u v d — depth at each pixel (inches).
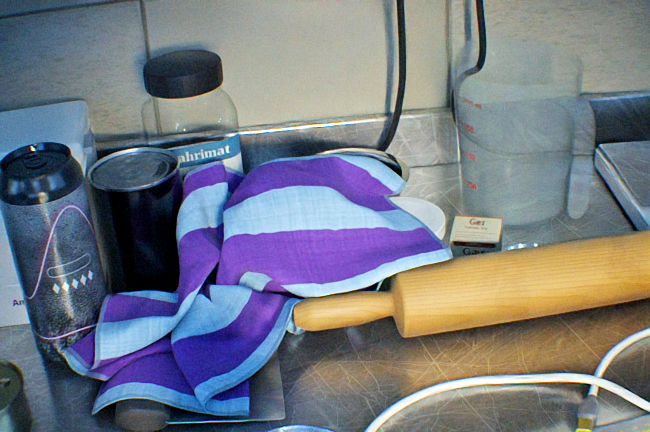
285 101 38.07
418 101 38.75
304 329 29.67
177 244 29.15
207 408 25.91
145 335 26.80
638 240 29.01
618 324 28.84
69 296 27.22
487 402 26.15
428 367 27.73
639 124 39.38
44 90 36.58
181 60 32.48
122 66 36.54
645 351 27.53
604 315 29.32
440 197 36.78
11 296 30.10
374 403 26.46
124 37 36.00
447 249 28.49
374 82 38.14
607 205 35.44
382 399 26.59
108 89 36.92
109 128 37.69
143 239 29.95
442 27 37.36
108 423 26.18
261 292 29.32
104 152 37.13
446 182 37.83
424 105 38.87
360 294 28.48
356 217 29.48
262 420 26.08
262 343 28.07
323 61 37.46
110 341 26.43
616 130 39.38
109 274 31.41
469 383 26.69
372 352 28.53
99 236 32.66
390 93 38.44
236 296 27.73
